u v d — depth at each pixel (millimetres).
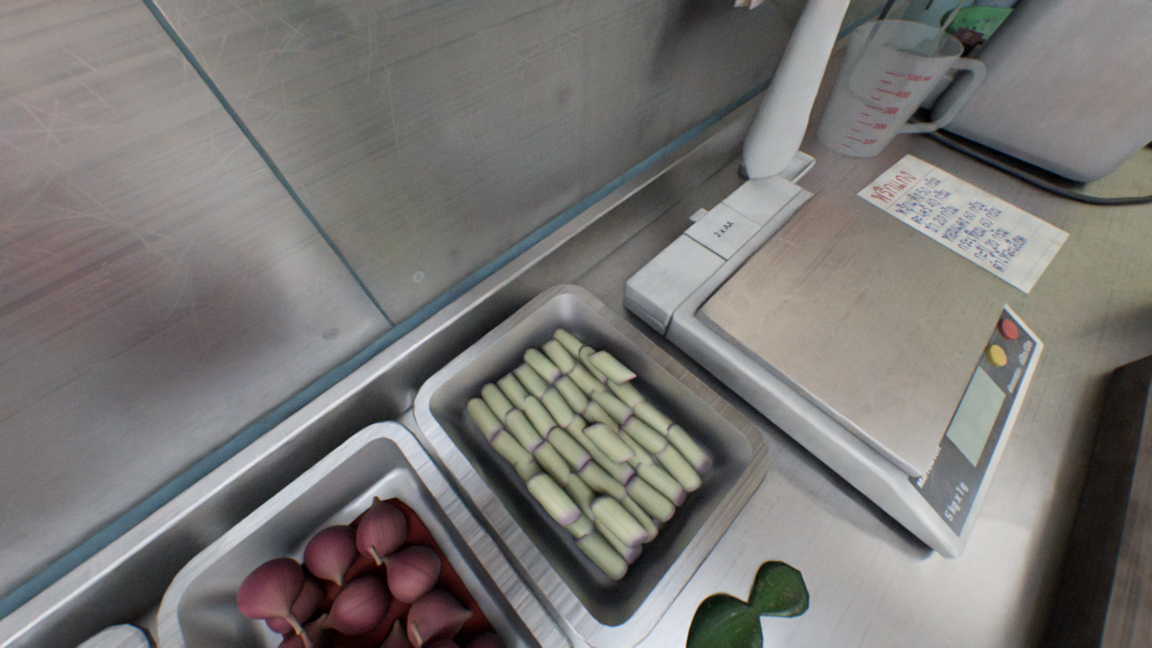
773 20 359
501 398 267
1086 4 348
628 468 240
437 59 171
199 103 124
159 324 155
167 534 197
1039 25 373
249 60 127
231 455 227
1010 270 351
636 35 247
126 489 188
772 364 250
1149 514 213
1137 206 399
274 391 218
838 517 244
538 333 301
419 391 255
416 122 182
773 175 355
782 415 257
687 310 286
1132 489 221
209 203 143
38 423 145
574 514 218
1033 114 406
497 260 296
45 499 163
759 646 203
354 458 235
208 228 148
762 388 256
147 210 131
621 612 196
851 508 246
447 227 236
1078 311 326
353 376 240
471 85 190
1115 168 395
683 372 259
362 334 240
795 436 260
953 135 475
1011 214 393
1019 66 395
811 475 258
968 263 358
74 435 157
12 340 125
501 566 200
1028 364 276
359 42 146
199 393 186
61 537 178
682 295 294
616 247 372
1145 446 234
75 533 182
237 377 196
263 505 218
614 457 232
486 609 218
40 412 143
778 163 338
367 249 206
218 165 138
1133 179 425
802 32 261
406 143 185
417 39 160
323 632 199
